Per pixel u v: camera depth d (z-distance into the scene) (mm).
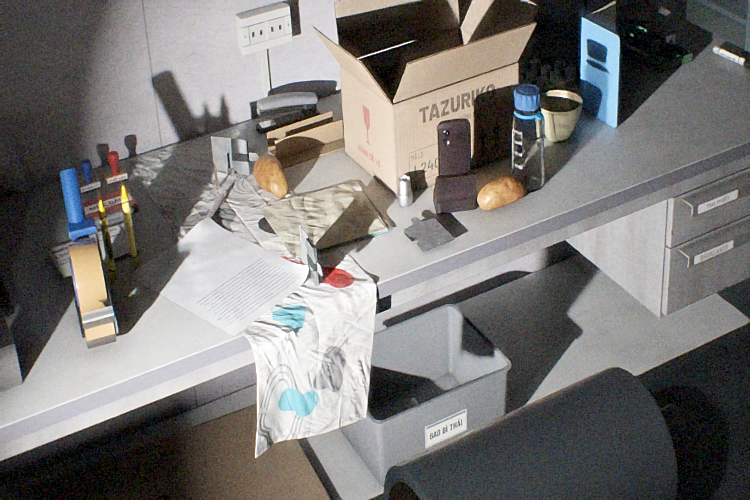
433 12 2499
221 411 2830
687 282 2538
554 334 2992
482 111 2373
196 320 2047
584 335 2981
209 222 2292
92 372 1945
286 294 2089
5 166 2440
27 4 2342
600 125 2538
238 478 2598
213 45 2570
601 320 3027
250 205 2353
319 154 2505
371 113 2345
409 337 2796
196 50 2555
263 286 2116
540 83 2690
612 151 2441
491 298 3138
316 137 2526
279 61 2662
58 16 2382
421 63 2185
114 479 2619
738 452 910
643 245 2555
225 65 2601
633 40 2824
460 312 2798
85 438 2768
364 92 2351
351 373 2119
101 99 2490
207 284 2133
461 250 2174
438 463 761
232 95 2636
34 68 2396
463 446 773
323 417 2105
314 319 2038
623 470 779
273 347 1981
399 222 2267
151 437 2768
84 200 2418
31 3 2345
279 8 2572
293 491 2555
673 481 798
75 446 2763
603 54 2494
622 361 2885
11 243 2298
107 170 2517
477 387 2599
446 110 2325
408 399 2816
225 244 2239
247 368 2922
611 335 2973
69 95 2453
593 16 2552
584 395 806
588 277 3188
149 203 2390
